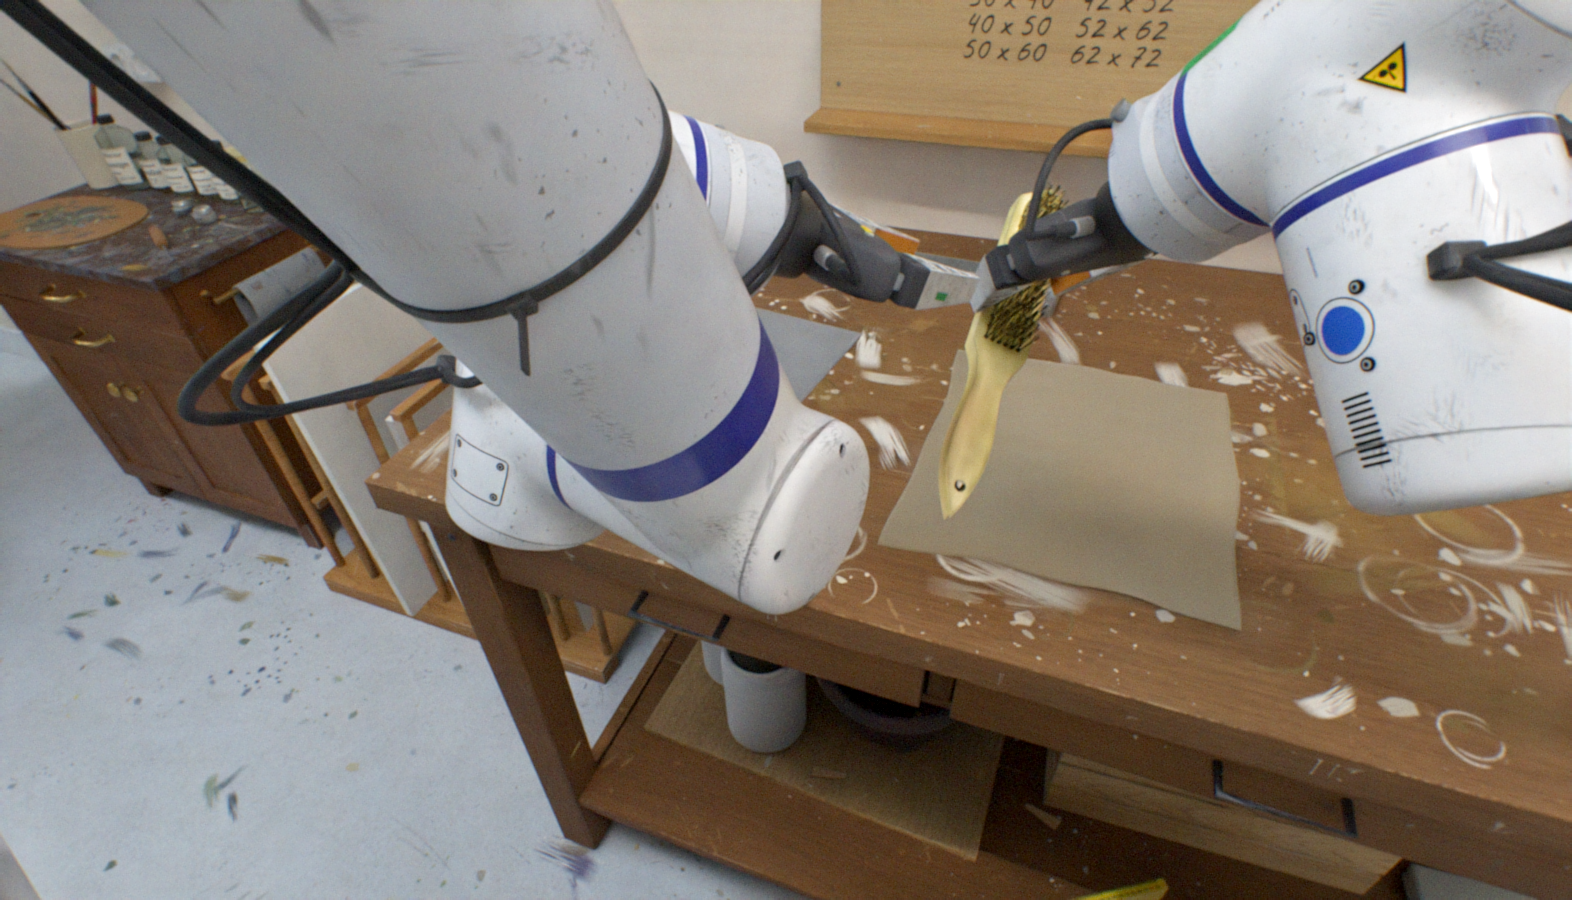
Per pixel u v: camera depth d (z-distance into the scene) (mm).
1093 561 736
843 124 1180
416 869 1419
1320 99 326
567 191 191
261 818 1503
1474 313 296
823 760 1345
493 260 195
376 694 1710
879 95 1211
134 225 1736
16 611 1931
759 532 336
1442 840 652
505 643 1050
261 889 1402
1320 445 859
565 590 932
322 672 1759
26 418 2580
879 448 882
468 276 198
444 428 939
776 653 848
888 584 727
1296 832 1124
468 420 429
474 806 1507
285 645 1821
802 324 1096
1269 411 909
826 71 1219
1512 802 552
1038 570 733
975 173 1247
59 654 1824
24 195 2276
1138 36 1044
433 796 1525
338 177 171
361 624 1862
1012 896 1179
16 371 2813
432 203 178
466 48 158
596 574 885
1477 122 299
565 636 1729
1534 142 296
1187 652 658
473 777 1553
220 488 2027
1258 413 907
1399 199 308
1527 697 615
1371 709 612
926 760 1339
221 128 168
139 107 181
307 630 1853
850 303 1142
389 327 1616
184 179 1837
